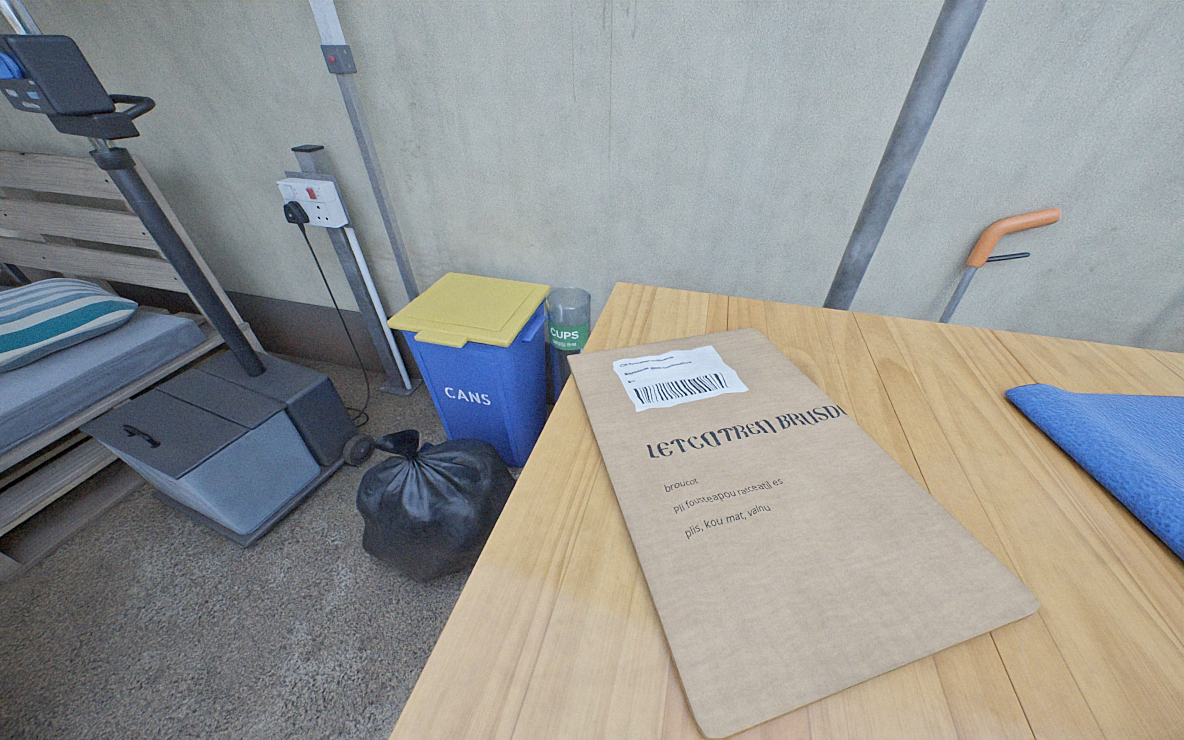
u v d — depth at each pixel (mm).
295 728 799
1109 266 849
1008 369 286
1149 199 771
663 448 220
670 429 231
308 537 1103
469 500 915
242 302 1589
